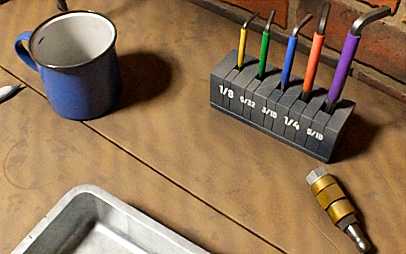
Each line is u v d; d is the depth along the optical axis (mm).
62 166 449
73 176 442
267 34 419
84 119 483
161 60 546
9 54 554
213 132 478
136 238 387
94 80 450
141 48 559
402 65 483
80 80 442
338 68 395
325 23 384
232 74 460
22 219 411
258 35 576
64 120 486
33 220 410
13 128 479
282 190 434
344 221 393
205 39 570
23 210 417
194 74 531
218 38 572
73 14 478
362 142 471
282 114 442
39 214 414
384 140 473
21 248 350
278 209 421
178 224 411
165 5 615
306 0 509
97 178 441
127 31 580
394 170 449
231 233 406
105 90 469
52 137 472
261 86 450
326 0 493
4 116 489
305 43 550
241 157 458
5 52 556
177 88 517
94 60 429
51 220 367
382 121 489
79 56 521
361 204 424
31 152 459
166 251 371
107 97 478
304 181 441
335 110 432
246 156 459
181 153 461
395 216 416
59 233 379
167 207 422
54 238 376
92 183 437
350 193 432
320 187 412
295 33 403
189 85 520
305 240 401
